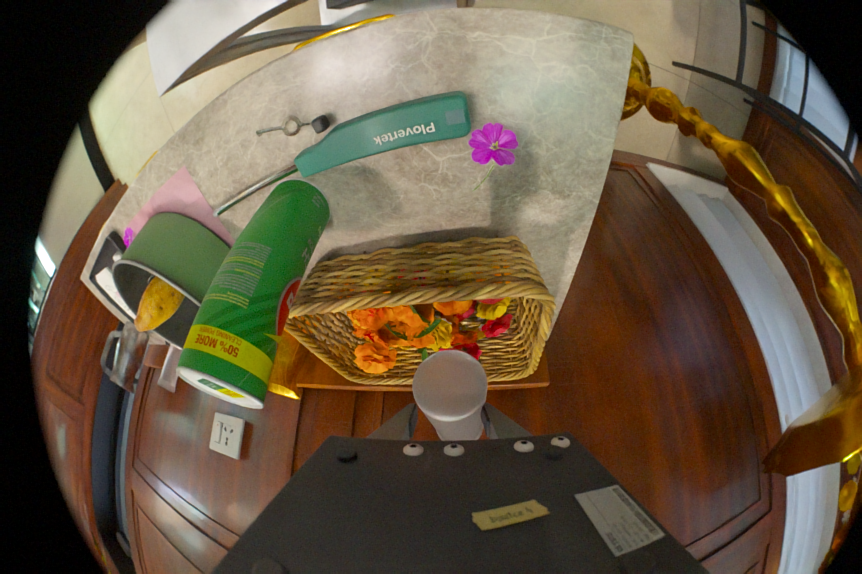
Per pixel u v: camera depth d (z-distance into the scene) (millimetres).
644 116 721
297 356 343
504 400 426
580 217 230
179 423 404
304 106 130
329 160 158
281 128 138
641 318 483
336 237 248
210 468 356
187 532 249
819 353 343
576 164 183
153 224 145
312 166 159
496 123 157
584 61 108
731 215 774
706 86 476
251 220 153
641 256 572
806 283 436
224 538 277
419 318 269
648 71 519
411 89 134
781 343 446
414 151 177
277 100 119
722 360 413
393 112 134
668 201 692
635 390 411
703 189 842
